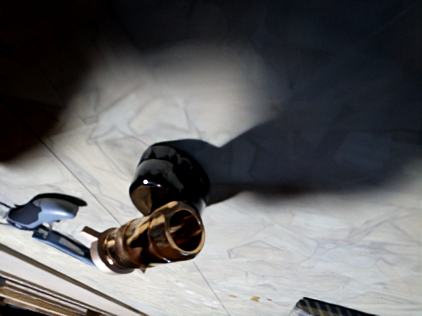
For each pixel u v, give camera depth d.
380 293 0.204
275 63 0.075
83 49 0.086
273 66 0.076
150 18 0.073
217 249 0.207
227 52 0.075
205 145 0.110
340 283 0.206
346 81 0.074
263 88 0.082
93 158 0.139
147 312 0.732
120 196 0.169
